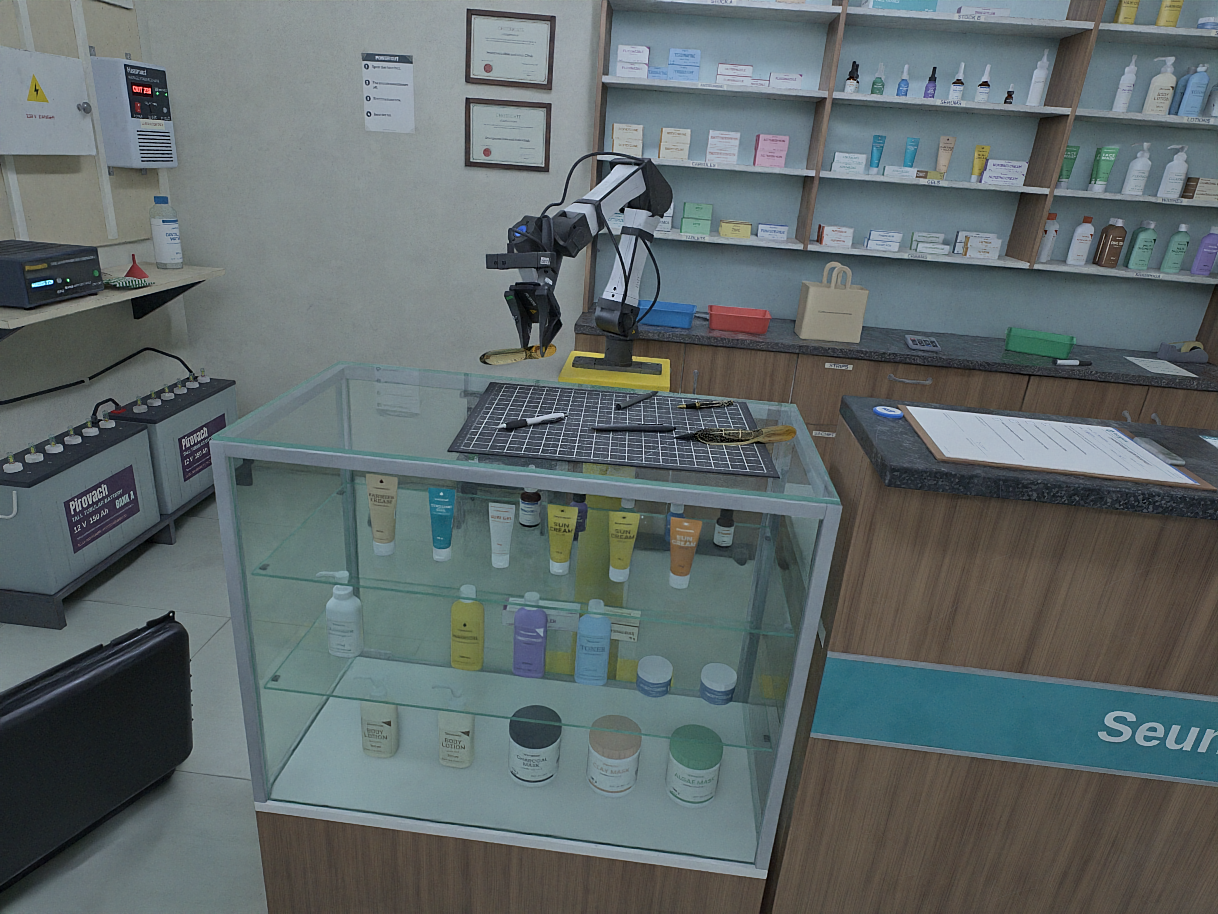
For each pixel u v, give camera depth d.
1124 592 1.052
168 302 2.868
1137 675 1.096
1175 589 1.044
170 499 2.727
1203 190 2.536
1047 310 2.860
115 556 2.428
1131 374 2.489
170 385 2.945
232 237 3.074
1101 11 2.329
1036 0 2.516
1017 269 2.818
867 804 1.225
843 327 2.625
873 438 1.014
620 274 1.637
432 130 2.856
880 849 1.256
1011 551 1.046
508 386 1.422
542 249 1.416
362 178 2.943
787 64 2.651
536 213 2.928
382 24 2.744
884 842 1.250
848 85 2.539
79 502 2.287
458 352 3.157
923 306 2.897
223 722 1.944
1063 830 1.207
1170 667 1.087
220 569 2.610
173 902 1.487
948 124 2.670
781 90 2.489
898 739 1.170
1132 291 2.808
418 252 3.025
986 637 1.097
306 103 2.864
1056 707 1.123
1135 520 1.014
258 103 2.881
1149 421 2.555
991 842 1.229
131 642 1.485
